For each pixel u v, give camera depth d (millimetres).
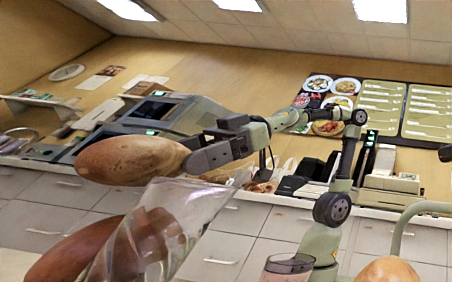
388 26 2200
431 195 1667
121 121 1415
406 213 488
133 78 2439
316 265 383
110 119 1976
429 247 988
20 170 1190
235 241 992
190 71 2526
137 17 2467
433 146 1917
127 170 204
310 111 487
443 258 962
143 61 2629
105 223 201
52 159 1263
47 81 2390
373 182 1192
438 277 920
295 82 2435
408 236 1015
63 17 2539
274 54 2753
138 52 2740
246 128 336
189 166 260
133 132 1353
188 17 2460
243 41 2742
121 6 2333
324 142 1950
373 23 2189
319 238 406
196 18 2459
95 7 2505
